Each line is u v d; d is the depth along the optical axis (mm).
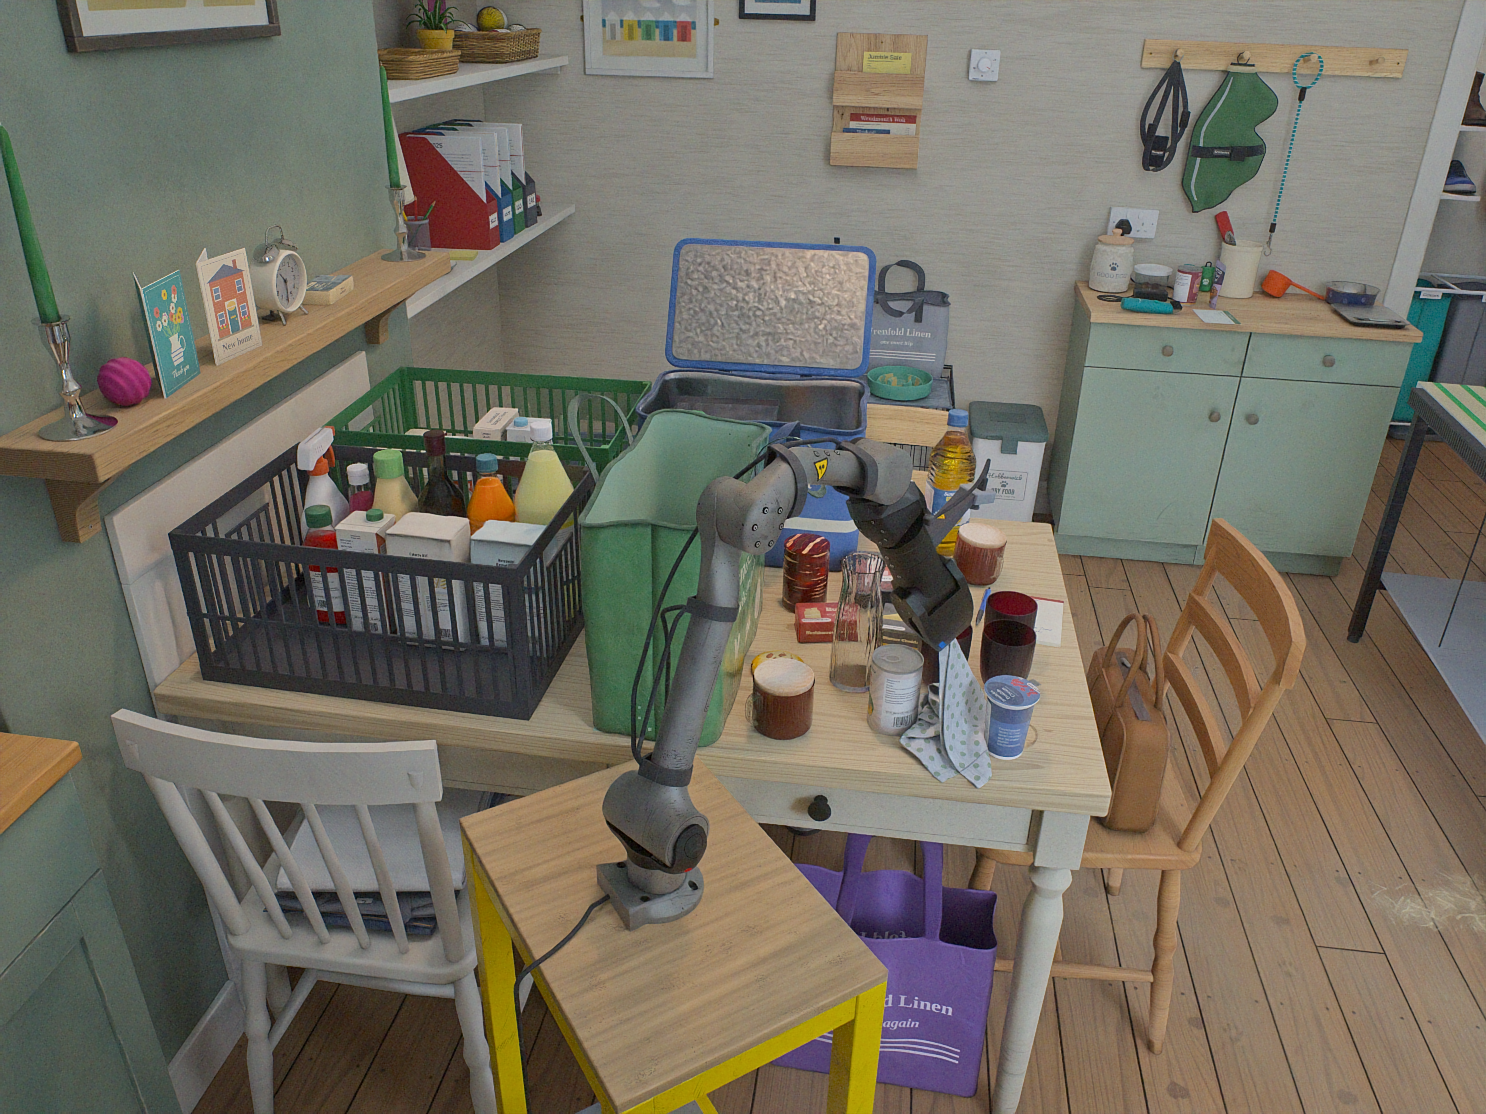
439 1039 1996
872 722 1603
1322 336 3251
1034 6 3341
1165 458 3506
